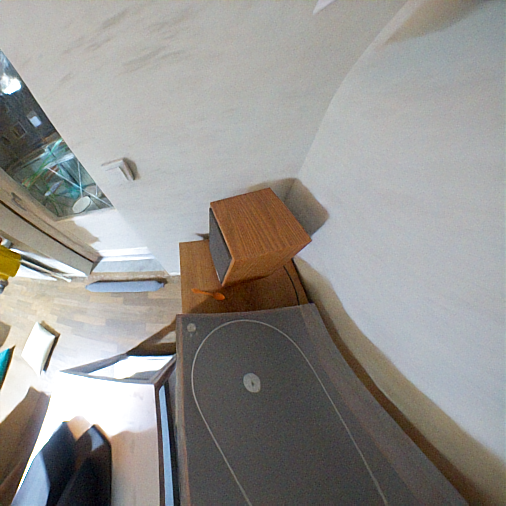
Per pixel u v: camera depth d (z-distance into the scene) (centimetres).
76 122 30.1
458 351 16.0
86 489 28.2
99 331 111.2
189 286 50.2
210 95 25.4
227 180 42.1
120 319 113.7
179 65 21.8
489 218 13.3
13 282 178.0
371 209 19.4
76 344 107.6
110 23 17.1
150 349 94.3
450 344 16.1
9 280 183.2
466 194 13.7
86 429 34.2
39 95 24.8
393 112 16.3
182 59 21.1
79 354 101.6
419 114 15.0
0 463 74.2
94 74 22.8
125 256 152.2
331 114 23.3
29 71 21.1
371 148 18.4
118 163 36.9
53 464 30.8
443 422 18.6
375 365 21.6
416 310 17.0
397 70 16.0
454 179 14.0
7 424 81.9
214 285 47.9
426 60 14.8
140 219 60.1
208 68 21.9
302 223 39.2
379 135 17.4
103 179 43.6
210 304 44.6
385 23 16.7
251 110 26.8
